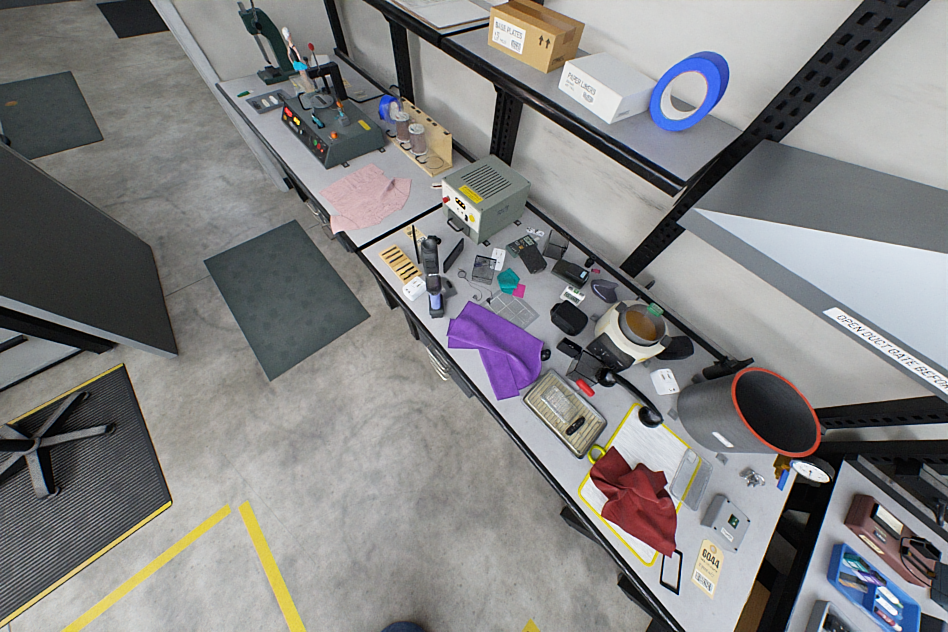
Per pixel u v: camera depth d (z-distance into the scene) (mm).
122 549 1171
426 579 1200
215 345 1605
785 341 901
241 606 1119
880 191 409
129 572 1140
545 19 644
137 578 1133
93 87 2686
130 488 1264
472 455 1439
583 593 1217
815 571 690
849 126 583
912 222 357
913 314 351
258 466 1345
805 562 701
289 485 1319
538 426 801
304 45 1712
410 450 1428
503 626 1150
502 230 1155
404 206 1177
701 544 698
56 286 1138
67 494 1237
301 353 1617
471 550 1257
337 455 1392
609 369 838
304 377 1558
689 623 627
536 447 774
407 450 1427
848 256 367
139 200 2068
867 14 459
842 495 776
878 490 790
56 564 1131
